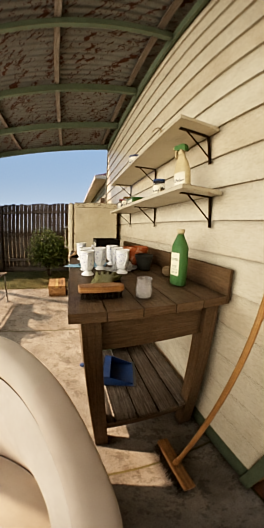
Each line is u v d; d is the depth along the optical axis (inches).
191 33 26.38
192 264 37.47
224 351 28.99
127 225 86.81
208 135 30.05
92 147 123.44
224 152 27.65
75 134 107.14
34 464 8.28
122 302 25.74
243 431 20.77
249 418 20.85
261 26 10.91
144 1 20.37
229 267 29.31
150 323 27.52
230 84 22.34
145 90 57.79
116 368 44.36
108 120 93.51
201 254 36.81
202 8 18.23
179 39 31.31
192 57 29.03
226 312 29.49
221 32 18.54
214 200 32.06
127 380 40.08
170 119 44.35
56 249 155.91
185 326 29.61
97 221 92.93
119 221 99.73
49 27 26.01
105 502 4.80
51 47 34.87
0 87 47.31
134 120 71.92
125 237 90.51
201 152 33.86
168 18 25.50
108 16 25.78
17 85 49.77
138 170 56.51
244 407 22.63
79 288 25.46
